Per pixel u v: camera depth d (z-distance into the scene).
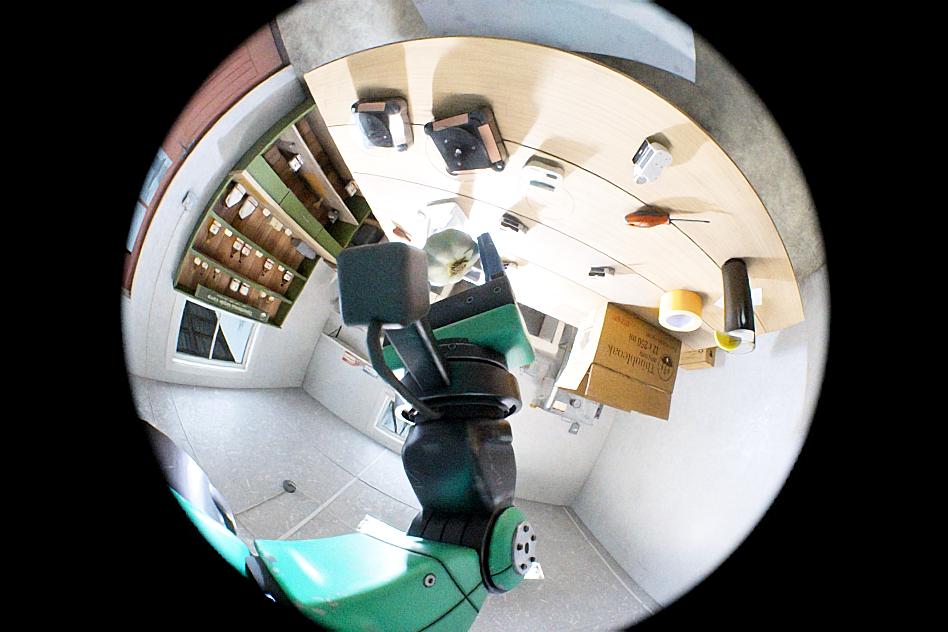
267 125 0.651
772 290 0.122
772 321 0.150
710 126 0.270
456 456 0.060
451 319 0.105
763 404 0.381
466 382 0.072
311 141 1.145
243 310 1.090
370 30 0.329
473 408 0.075
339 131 0.297
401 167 0.378
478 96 0.191
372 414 2.250
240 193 0.712
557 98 0.158
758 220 0.090
